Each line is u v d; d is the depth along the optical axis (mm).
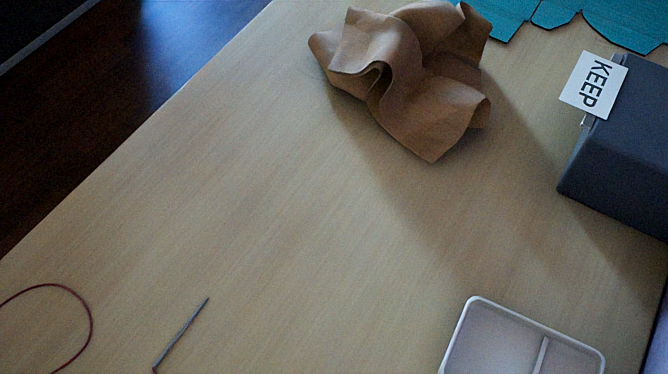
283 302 484
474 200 554
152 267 493
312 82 622
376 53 564
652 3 732
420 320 484
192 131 575
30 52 1653
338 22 676
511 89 637
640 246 539
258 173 553
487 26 619
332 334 472
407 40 574
